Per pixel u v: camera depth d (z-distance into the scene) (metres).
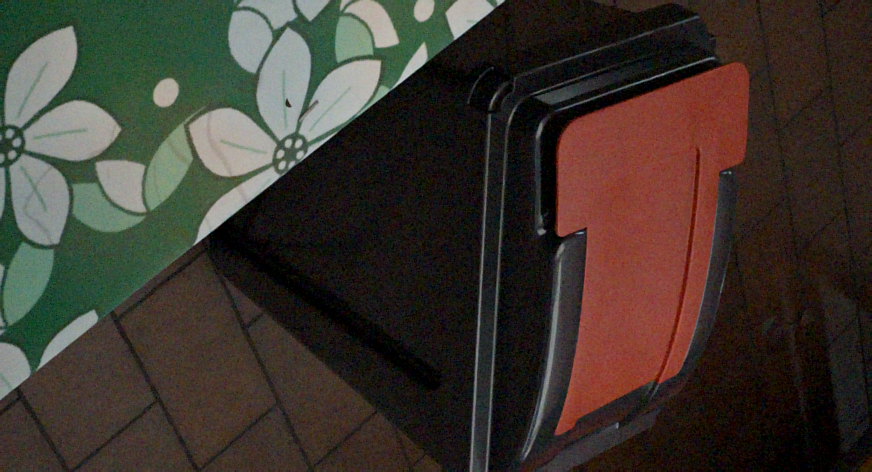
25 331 0.660
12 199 0.633
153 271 0.693
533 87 1.367
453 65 1.411
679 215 1.470
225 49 0.674
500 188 1.387
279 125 0.709
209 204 0.699
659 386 1.582
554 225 1.382
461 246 1.418
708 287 1.537
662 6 1.494
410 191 1.508
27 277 0.651
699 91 1.425
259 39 0.684
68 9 0.618
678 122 1.418
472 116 1.358
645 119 1.388
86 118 0.641
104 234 0.668
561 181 1.340
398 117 1.464
